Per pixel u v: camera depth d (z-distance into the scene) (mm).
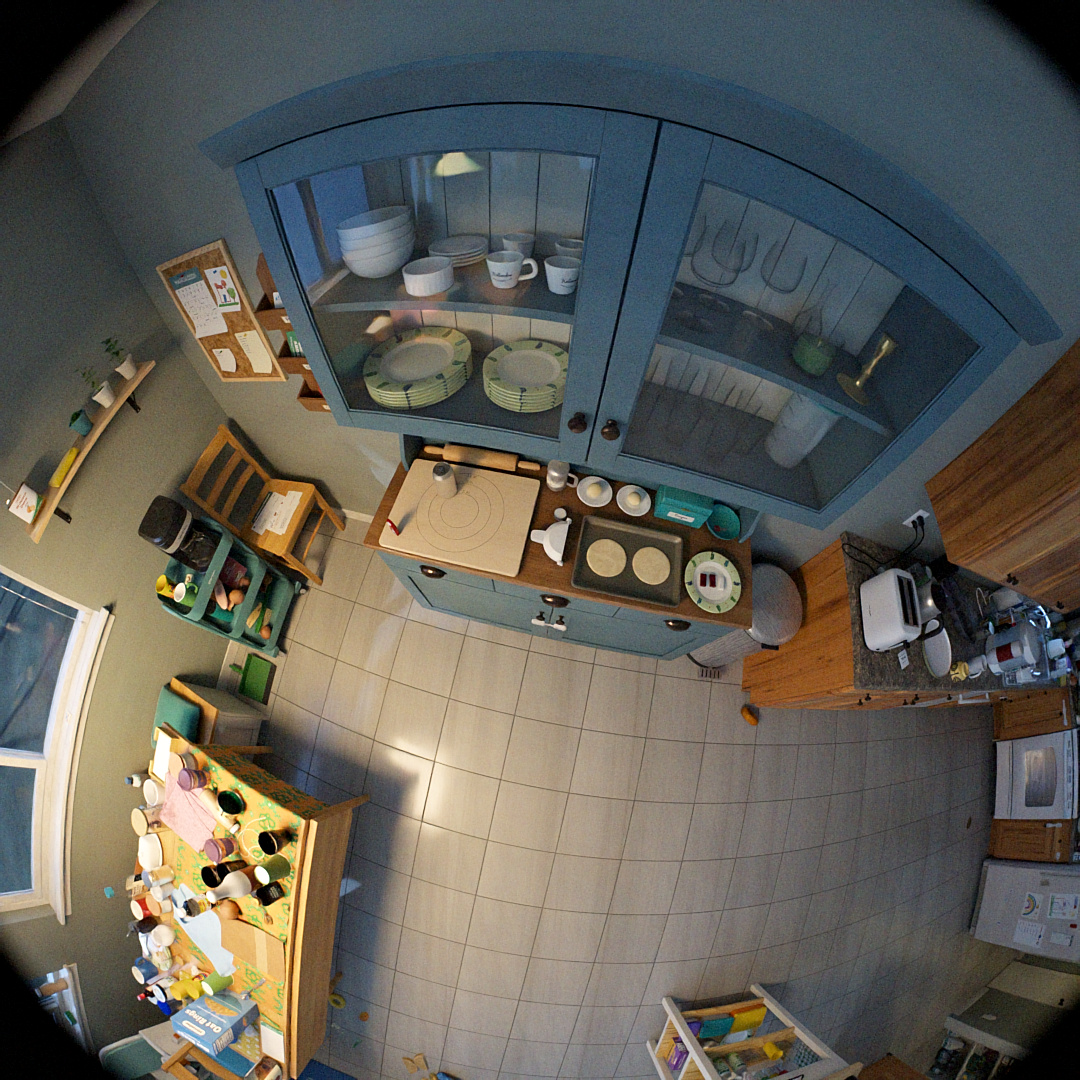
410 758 1522
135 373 649
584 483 1242
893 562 1178
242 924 495
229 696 1419
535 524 1173
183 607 1025
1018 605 1054
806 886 1240
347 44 187
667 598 1099
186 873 527
